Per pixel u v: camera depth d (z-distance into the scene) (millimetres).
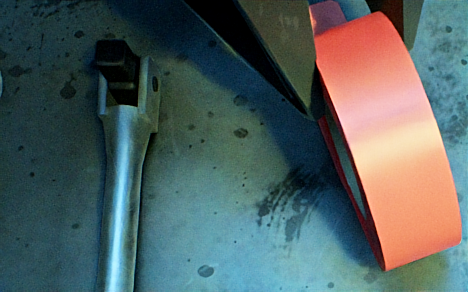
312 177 412
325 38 337
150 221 409
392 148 318
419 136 319
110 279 384
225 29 338
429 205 329
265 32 296
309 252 402
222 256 403
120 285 384
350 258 400
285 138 419
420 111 318
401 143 318
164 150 419
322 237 404
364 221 377
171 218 409
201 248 405
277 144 418
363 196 335
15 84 432
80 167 418
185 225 408
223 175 415
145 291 400
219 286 399
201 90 428
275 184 412
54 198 414
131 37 437
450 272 397
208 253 404
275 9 291
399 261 352
